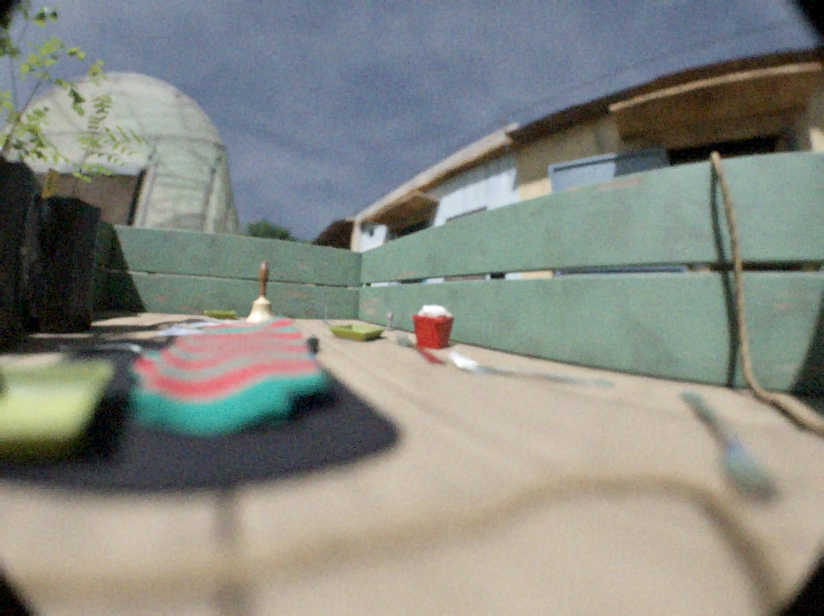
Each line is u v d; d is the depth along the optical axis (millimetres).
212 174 1588
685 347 158
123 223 1133
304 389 135
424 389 201
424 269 560
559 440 108
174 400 88
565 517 54
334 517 60
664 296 183
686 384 149
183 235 530
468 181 3060
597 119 1560
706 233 138
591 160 1545
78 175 142
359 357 305
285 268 723
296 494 67
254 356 144
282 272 718
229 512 56
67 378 54
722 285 126
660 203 181
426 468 93
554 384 206
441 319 373
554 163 2023
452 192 3323
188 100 1308
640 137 1261
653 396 141
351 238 7905
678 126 942
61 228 124
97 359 112
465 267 454
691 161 1535
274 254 700
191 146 1430
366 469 90
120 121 941
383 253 733
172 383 97
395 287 663
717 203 122
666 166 1078
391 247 694
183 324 352
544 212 319
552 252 310
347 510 64
